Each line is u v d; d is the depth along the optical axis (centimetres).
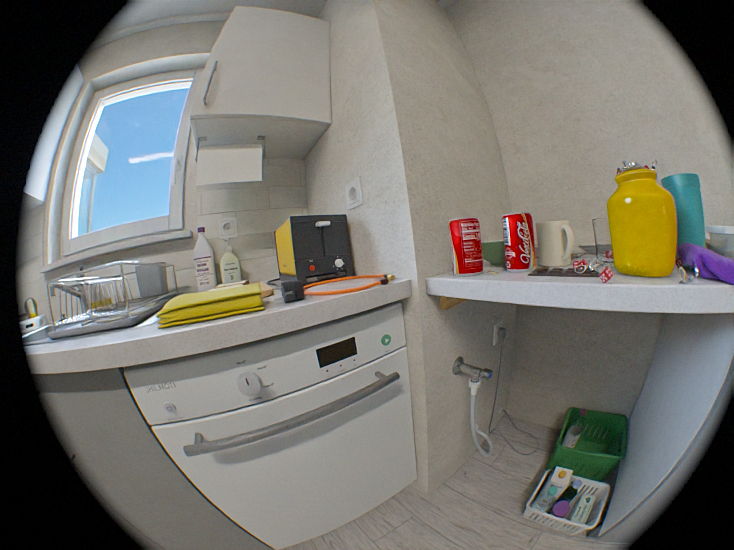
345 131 59.5
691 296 7.2
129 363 14.0
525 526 26.3
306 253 54.0
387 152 46.3
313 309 33.6
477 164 64.4
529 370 82.3
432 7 60.7
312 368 36.0
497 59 64.1
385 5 39.9
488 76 71.6
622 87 26.3
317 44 57.5
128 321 19.3
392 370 47.8
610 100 33.8
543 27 37.9
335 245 59.3
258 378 29.4
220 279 70.3
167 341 19.0
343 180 64.0
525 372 84.0
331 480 36.1
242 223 75.7
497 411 83.8
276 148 74.3
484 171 67.5
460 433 61.7
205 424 22.4
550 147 62.1
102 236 37.4
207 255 60.8
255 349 29.9
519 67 58.1
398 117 42.3
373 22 39.4
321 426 36.2
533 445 64.1
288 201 87.7
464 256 41.0
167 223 61.2
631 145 34.2
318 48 58.1
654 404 20.5
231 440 21.6
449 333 53.0
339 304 36.5
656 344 32.5
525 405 83.1
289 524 26.5
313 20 53.6
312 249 55.1
